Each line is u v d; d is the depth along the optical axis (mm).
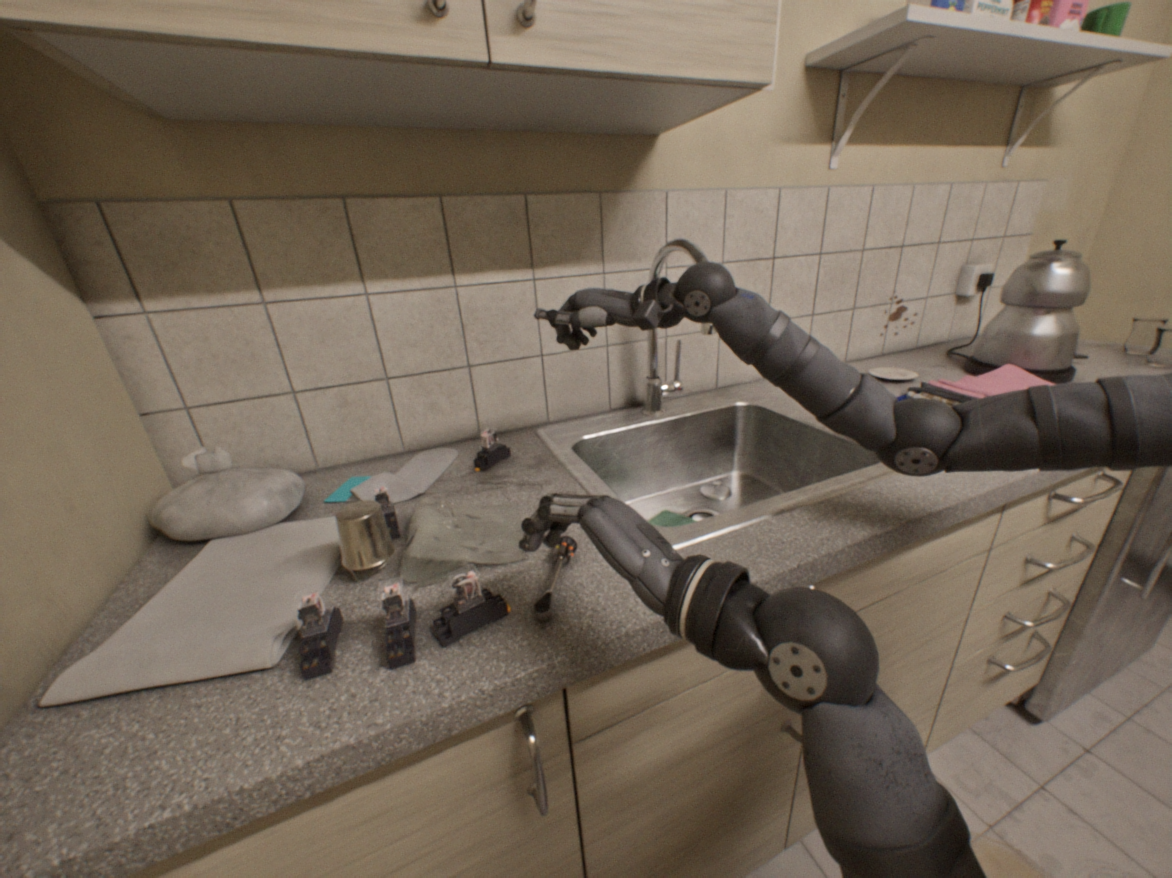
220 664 435
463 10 482
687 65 590
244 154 675
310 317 767
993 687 1068
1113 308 1607
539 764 467
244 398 768
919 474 539
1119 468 439
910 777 239
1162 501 975
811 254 1144
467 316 865
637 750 598
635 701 563
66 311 615
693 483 1064
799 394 554
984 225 1358
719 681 621
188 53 442
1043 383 988
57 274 614
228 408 764
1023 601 964
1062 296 1003
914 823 231
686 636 313
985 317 1509
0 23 378
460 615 455
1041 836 1024
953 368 1209
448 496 734
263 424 791
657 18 558
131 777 358
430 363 866
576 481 755
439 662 438
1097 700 1298
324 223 732
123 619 520
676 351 999
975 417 508
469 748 479
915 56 960
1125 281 1569
